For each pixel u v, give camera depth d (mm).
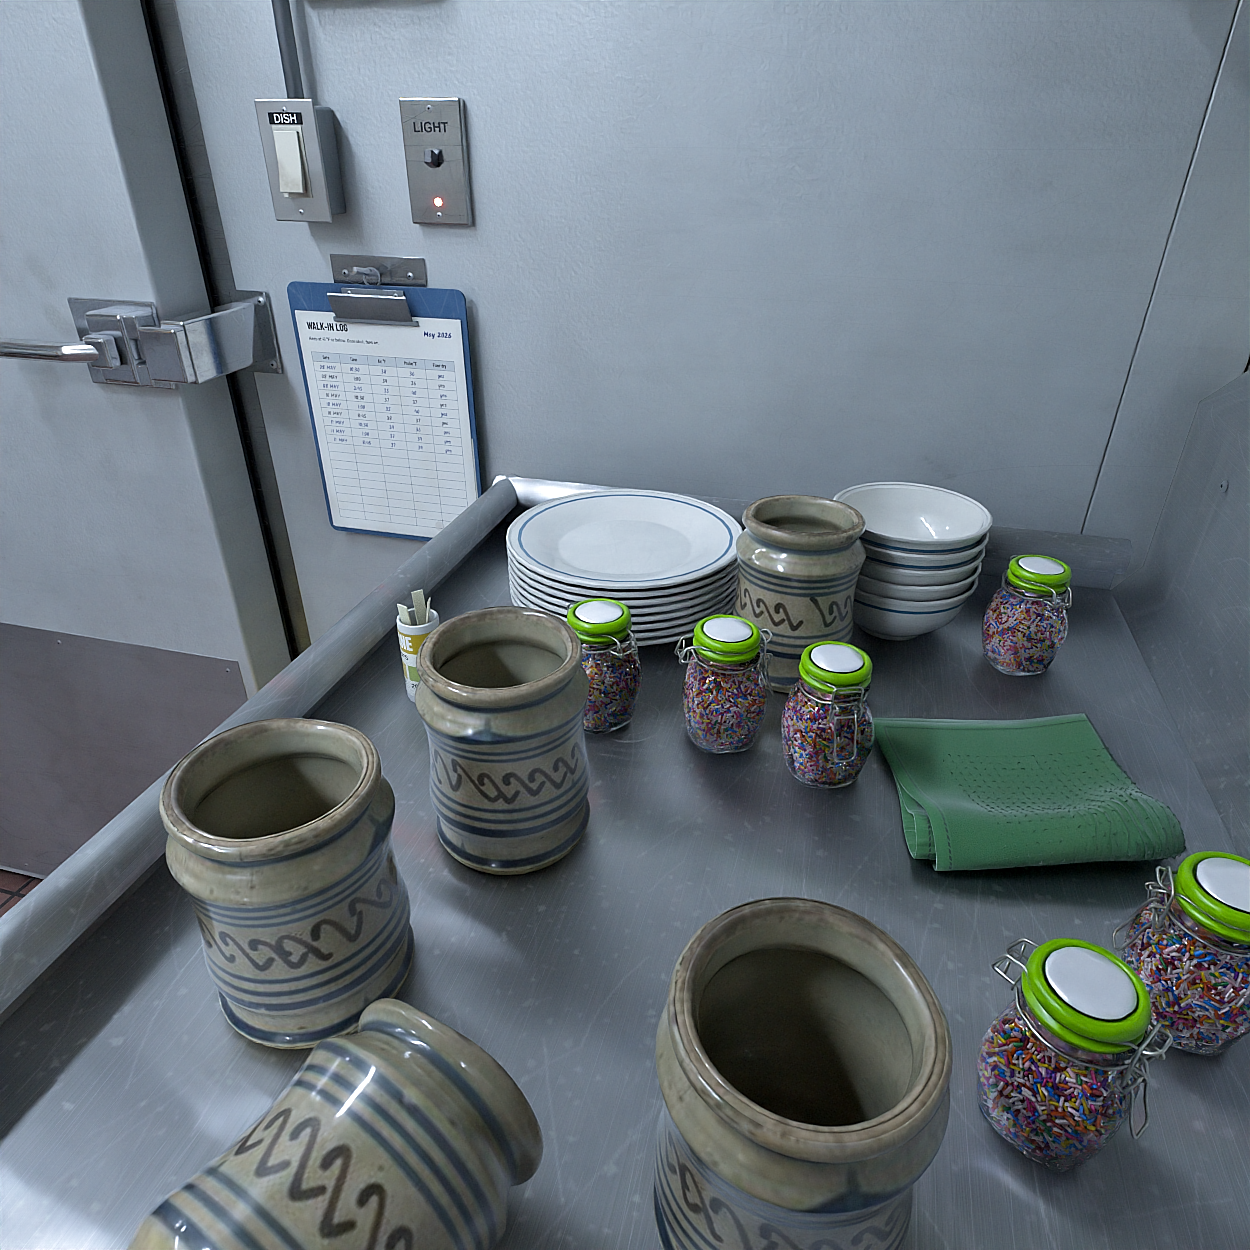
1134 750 663
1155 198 774
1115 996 362
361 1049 330
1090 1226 373
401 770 638
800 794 617
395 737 673
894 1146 266
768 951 359
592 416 1015
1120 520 918
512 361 1007
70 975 482
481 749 490
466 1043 338
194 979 480
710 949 325
